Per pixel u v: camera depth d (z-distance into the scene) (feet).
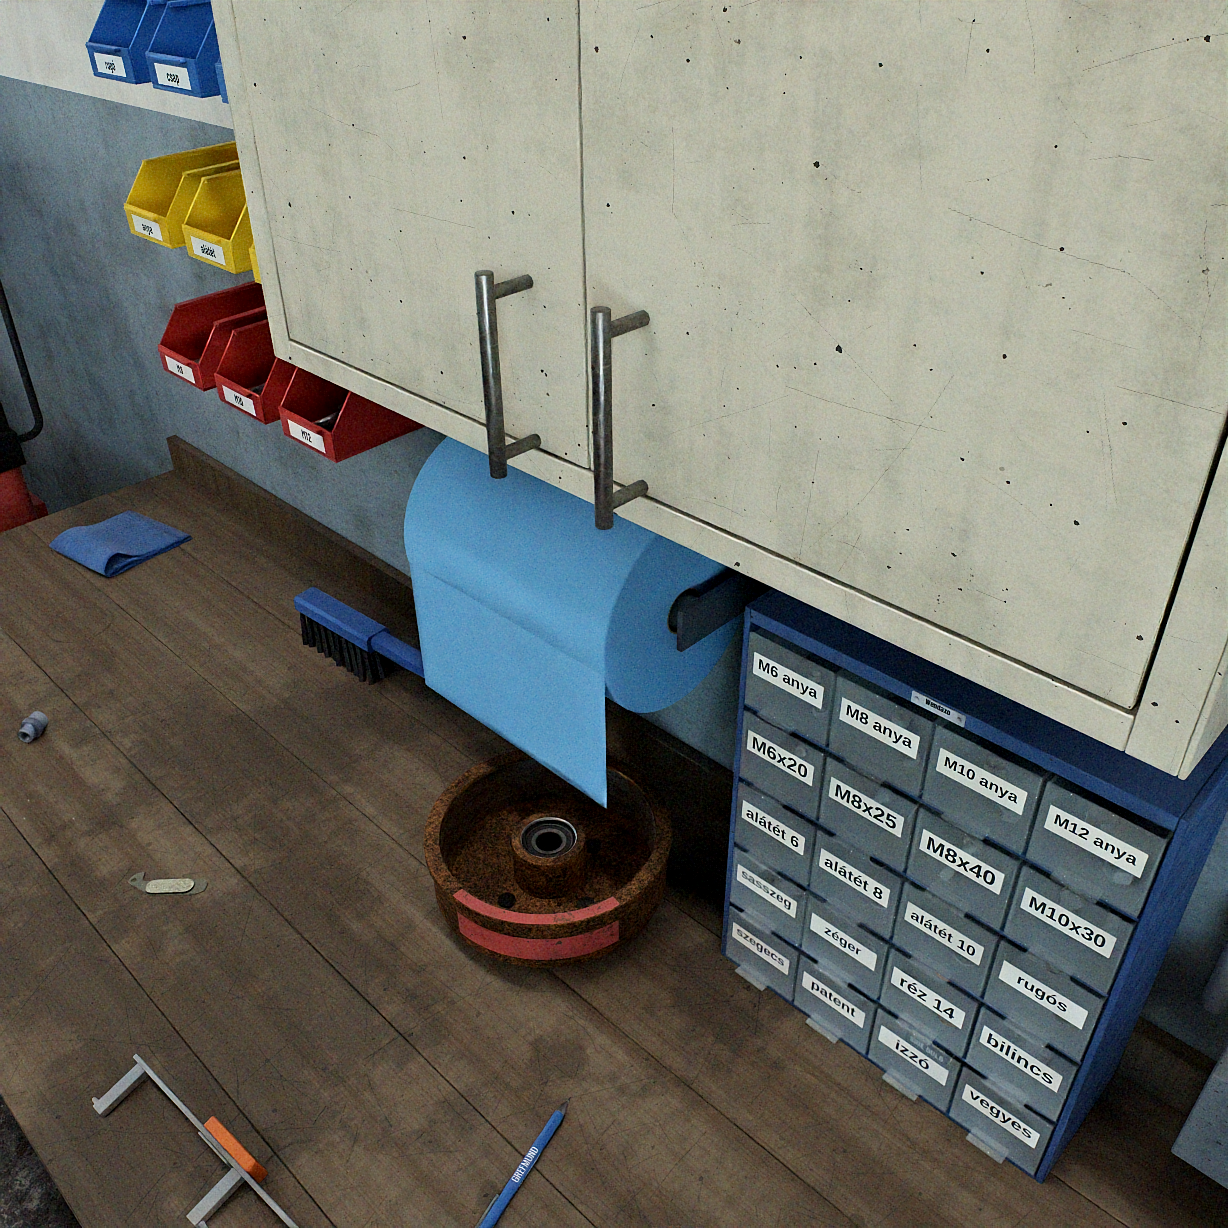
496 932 3.198
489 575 3.082
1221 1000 2.709
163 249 5.328
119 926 3.542
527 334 2.364
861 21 1.554
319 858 3.786
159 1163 2.881
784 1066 3.111
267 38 2.585
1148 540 1.575
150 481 6.135
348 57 2.401
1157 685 1.659
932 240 1.619
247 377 4.261
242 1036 3.204
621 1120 2.981
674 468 2.215
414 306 2.614
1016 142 1.473
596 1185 2.831
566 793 3.814
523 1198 2.804
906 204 1.624
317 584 5.232
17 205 6.493
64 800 4.028
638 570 2.803
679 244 1.963
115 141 5.219
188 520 5.760
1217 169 1.315
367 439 3.821
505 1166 2.875
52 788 4.081
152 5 3.606
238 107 2.798
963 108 1.504
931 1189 2.809
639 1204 2.788
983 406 1.674
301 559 5.423
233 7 2.630
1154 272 1.418
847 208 1.696
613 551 2.825
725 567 3.100
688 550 2.932
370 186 2.540
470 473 3.169
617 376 2.220
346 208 2.645
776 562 2.122
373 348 2.818
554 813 3.553
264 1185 2.833
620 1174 2.855
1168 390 1.468
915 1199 2.788
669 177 1.916
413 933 3.516
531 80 2.048
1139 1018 2.995
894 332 1.730
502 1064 3.125
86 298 6.308
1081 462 1.599
